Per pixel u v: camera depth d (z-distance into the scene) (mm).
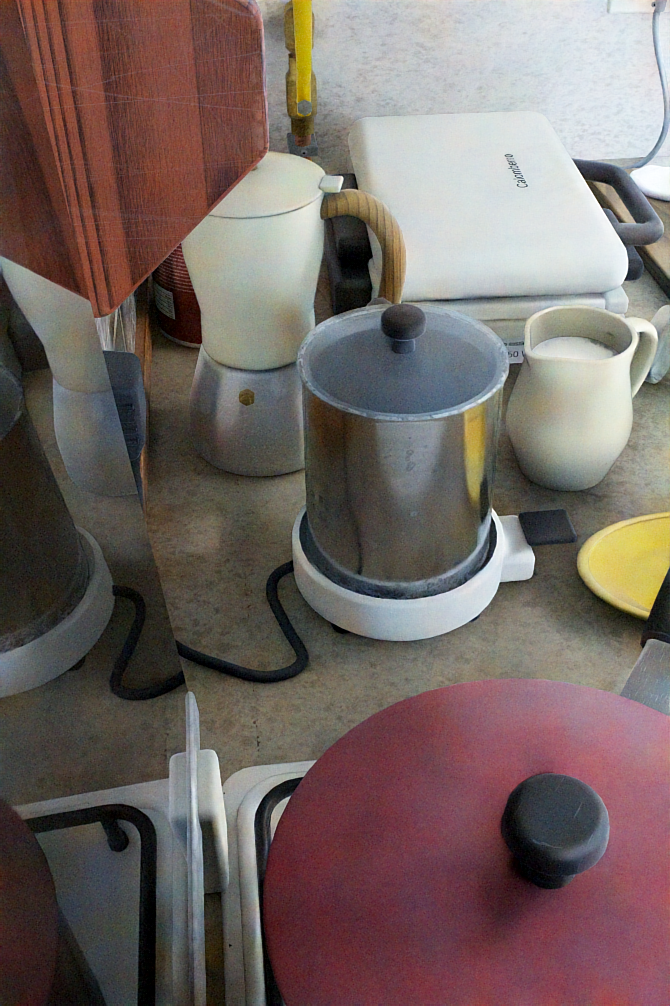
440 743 375
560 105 1060
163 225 392
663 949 315
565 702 394
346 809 358
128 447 489
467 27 1005
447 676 583
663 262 896
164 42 354
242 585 638
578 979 308
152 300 872
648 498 693
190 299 809
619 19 1015
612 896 327
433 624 586
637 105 1068
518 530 633
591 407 652
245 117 372
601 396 650
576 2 1001
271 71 1011
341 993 313
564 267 746
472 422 526
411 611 577
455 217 781
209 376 693
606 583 615
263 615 619
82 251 395
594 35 1021
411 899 329
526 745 372
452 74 1030
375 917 326
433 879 333
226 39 355
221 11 350
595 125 1076
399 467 529
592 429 658
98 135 370
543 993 306
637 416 760
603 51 1032
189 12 349
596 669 585
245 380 681
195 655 588
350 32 997
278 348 672
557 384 648
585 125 1075
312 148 1020
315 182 631
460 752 371
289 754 545
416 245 749
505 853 338
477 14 999
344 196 632
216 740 553
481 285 748
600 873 332
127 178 380
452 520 558
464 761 367
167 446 741
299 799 368
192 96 365
